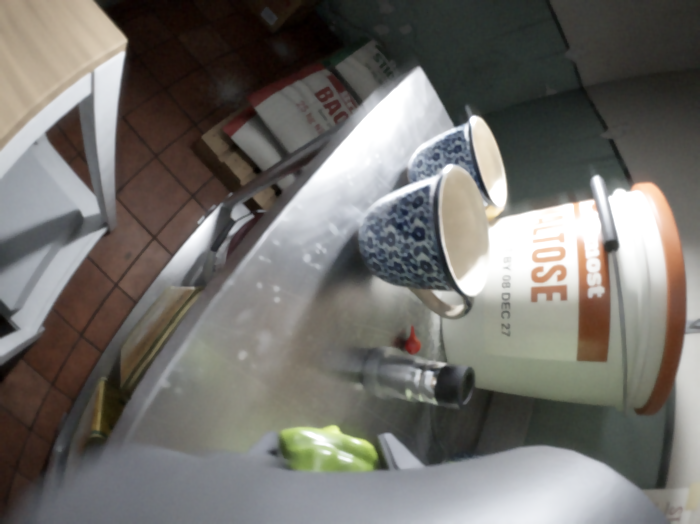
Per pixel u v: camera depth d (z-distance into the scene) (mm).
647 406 152
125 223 758
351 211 230
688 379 218
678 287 126
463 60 1202
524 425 372
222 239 624
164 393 122
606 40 708
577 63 887
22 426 394
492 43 1055
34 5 66
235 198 747
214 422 139
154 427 114
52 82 102
